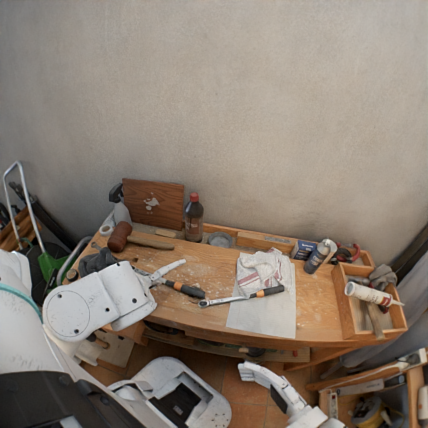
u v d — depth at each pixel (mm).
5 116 658
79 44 435
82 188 939
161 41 436
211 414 657
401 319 467
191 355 1177
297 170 662
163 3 340
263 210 822
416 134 412
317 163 625
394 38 233
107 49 456
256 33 382
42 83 542
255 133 607
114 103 604
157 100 581
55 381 59
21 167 787
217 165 720
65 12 322
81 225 1189
